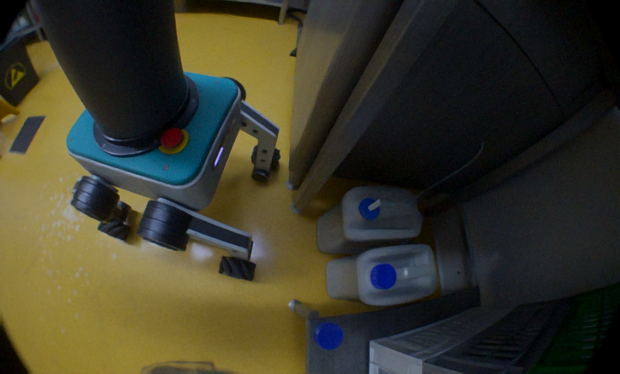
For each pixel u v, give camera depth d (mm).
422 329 386
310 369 312
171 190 250
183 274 509
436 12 138
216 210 620
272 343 492
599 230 180
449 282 681
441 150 456
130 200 542
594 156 207
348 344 352
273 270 590
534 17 123
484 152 449
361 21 209
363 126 307
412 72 272
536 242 381
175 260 519
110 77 137
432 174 571
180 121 264
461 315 421
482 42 196
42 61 585
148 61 161
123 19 103
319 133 419
